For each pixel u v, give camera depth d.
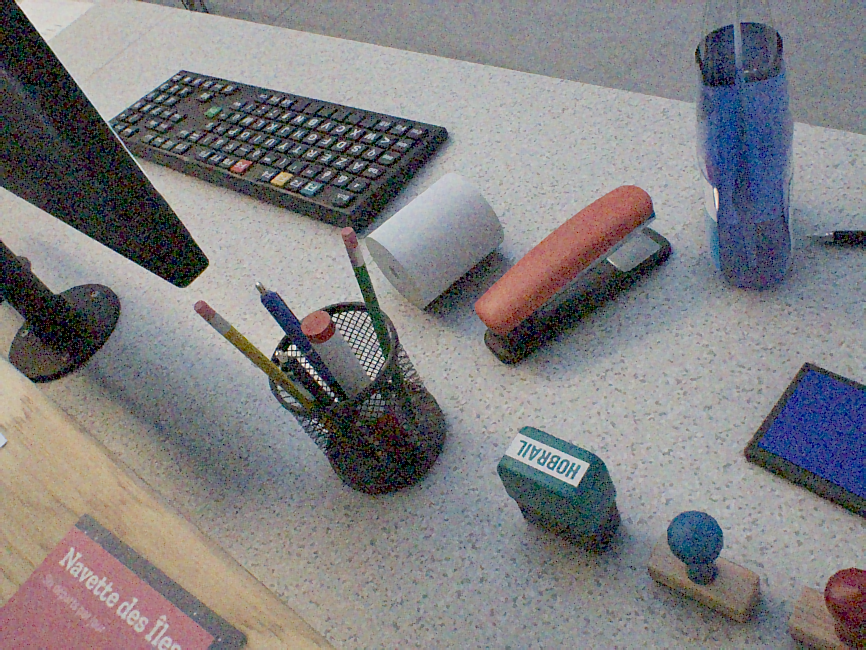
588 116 0.715
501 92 0.780
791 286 0.533
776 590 0.416
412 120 0.774
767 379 0.495
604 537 0.449
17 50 0.391
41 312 0.708
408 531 0.503
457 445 0.533
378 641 0.464
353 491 0.535
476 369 0.570
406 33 2.818
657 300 0.560
